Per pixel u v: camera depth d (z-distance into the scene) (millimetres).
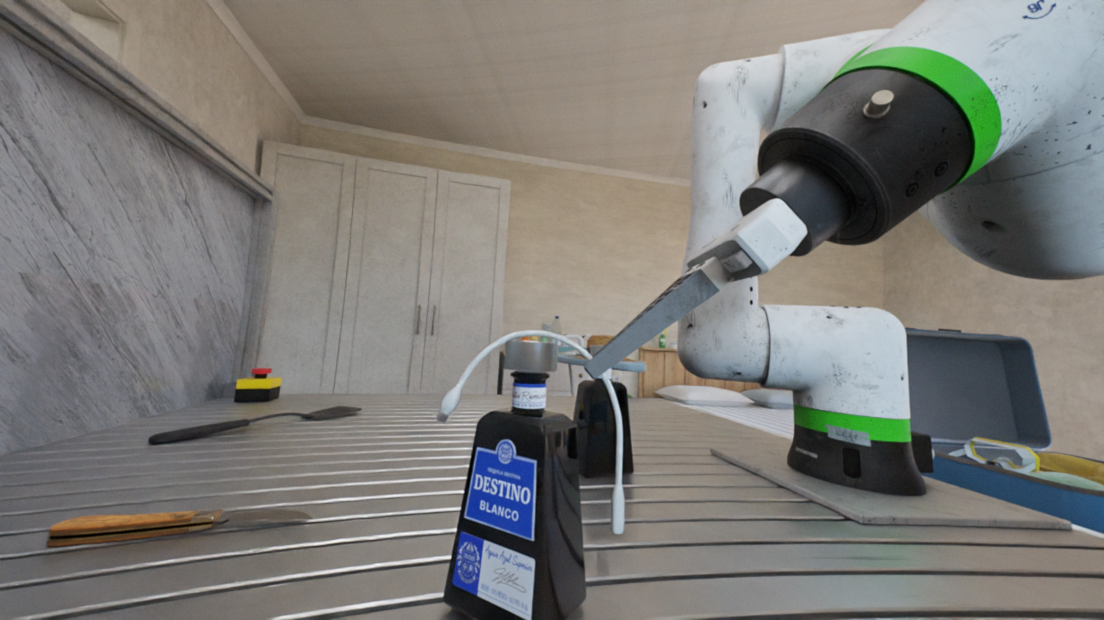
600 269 3785
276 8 2278
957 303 3859
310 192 2748
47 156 670
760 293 4140
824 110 272
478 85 2733
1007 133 263
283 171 2725
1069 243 319
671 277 3940
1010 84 251
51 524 428
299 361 2658
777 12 2101
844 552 425
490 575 278
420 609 294
